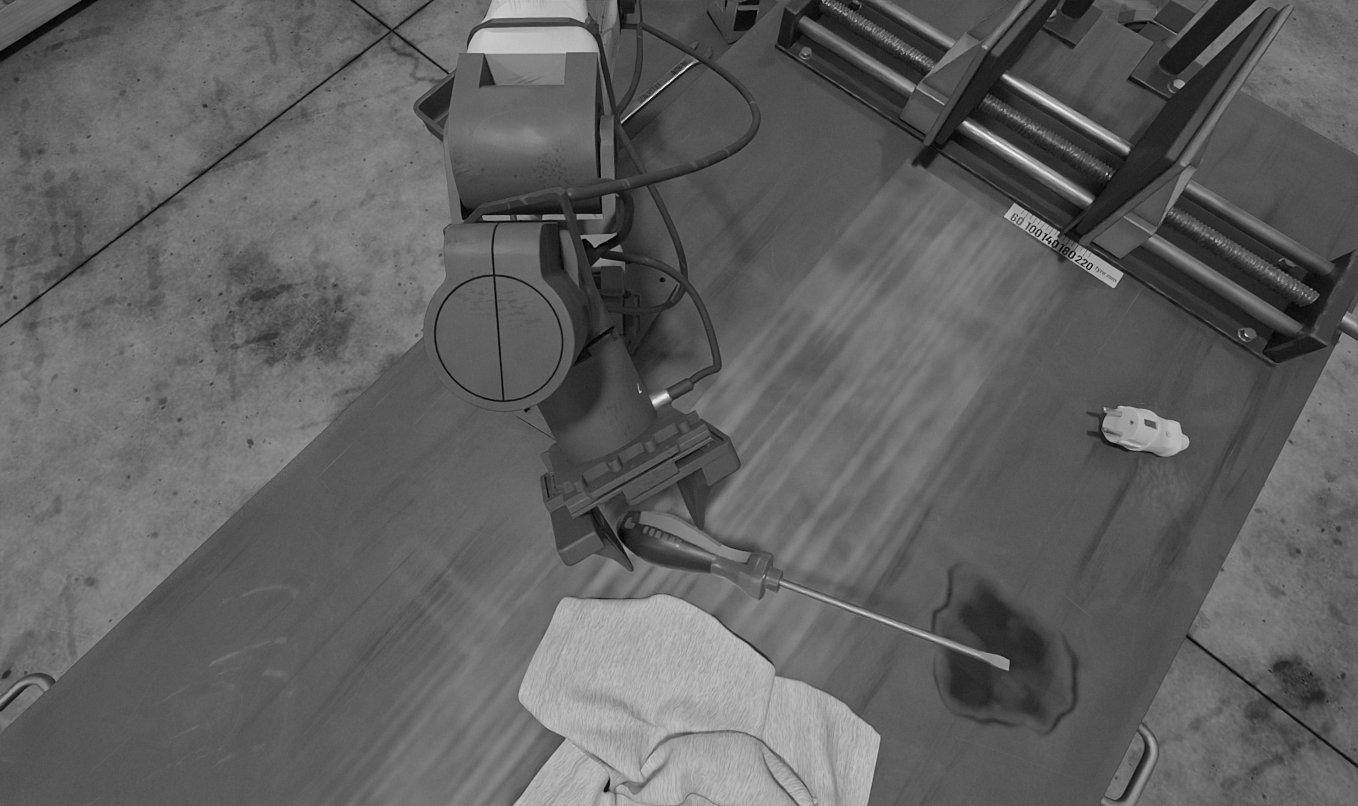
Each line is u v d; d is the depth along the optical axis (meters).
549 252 0.230
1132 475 0.539
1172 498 0.533
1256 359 0.577
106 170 1.284
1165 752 0.949
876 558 0.514
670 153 0.648
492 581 0.505
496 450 0.541
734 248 0.611
